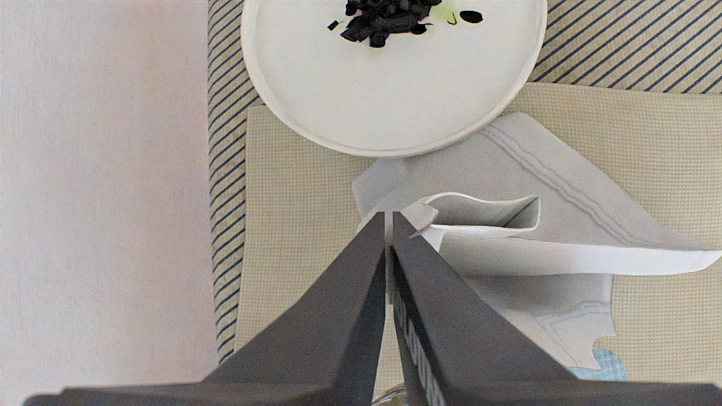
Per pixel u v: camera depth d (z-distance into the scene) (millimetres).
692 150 304
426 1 285
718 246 275
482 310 88
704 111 304
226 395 56
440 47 286
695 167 303
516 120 323
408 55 290
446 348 79
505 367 75
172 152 490
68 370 344
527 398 51
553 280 305
